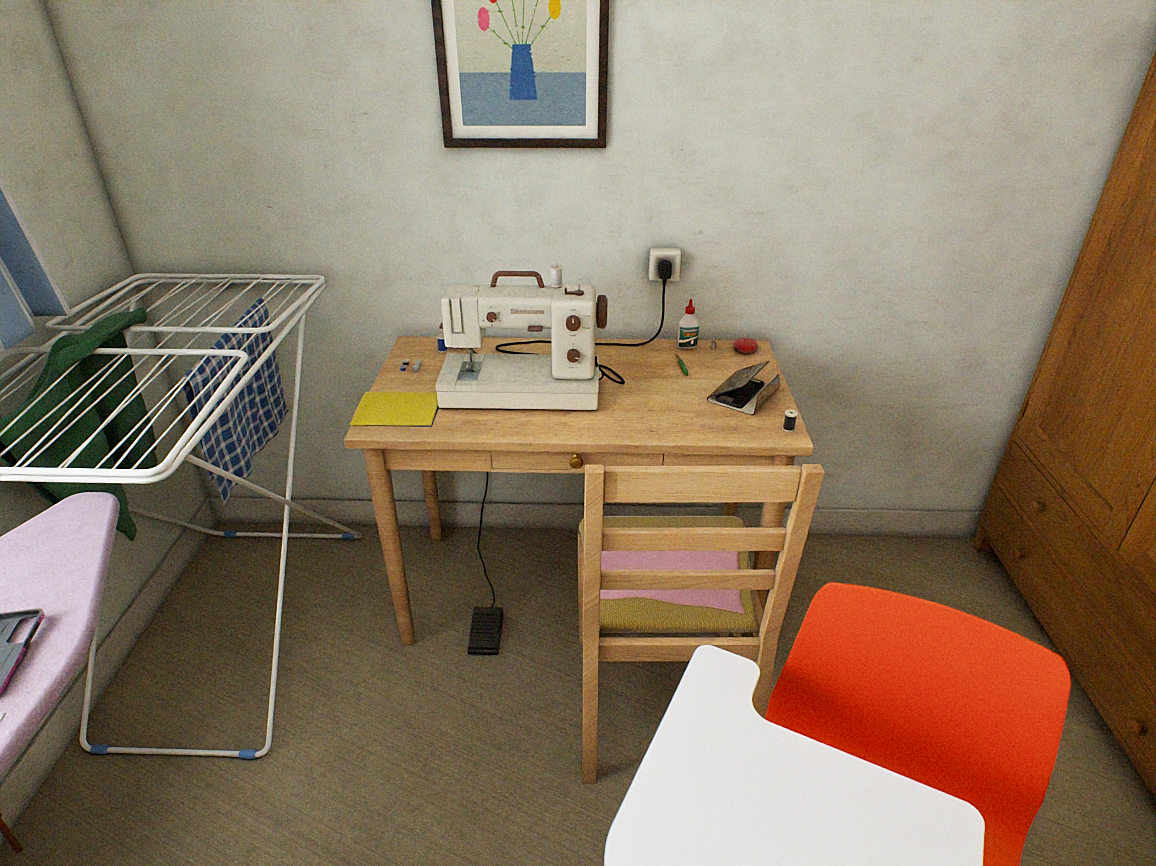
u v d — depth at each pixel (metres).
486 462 1.828
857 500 2.516
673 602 1.700
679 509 2.551
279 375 2.128
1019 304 2.121
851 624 1.261
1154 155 1.734
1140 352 1.767
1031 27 1.753
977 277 2.083
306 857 1.675
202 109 1.923
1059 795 1.788
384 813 1.760
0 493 1.697
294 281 2.136
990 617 2.265
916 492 2.489
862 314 2.156
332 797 1.794
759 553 1.941
